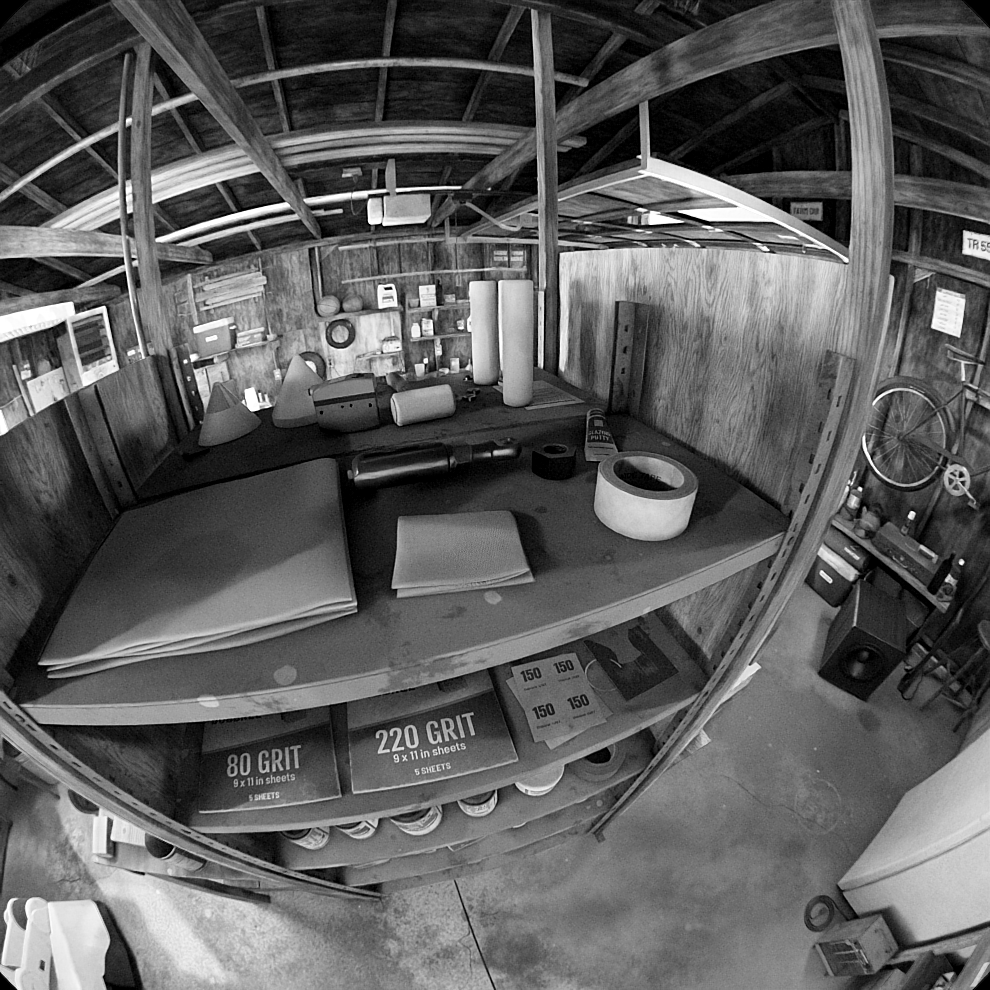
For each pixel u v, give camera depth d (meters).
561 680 0.580
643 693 0.550
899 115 0.678
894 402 1.702
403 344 4.115
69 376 2.237
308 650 0.260
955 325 1.099
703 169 2.472
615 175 1.131
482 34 1.101
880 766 1.076
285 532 0.348
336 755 0.467
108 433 0.388
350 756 0.462
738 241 2.006
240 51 0.795
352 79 1.296
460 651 0.265
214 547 0.329
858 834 0.844
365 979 0.657
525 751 0.483
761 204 1.030
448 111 1.782
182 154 1.349
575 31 1.074
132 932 0.469
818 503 0.347
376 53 1.132
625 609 0.308
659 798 1.308
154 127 0.995
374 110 1.633
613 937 0.812
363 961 0.724
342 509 0.400
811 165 1.592
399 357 4.082
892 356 1.628
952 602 1.363
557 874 1.075
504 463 0.511
